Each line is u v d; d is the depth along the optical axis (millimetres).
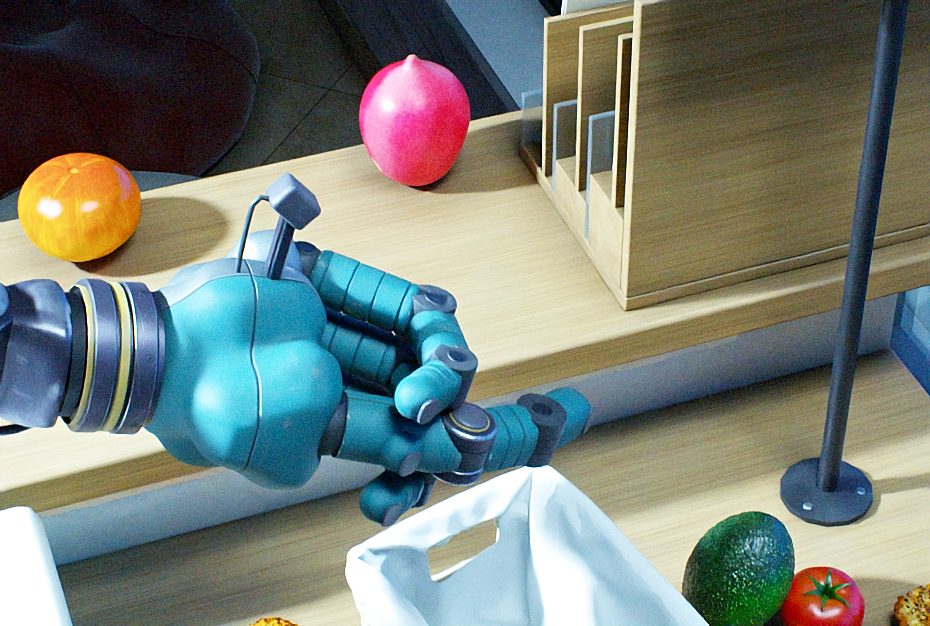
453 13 2907
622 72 1337
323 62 3649
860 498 1494
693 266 1433
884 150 1304
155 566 1455
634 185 1367
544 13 2901
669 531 1478
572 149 1533
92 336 1066
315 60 3654
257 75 3539
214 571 1451
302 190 1076
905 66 1390
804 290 1460
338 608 1422
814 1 1326
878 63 1264
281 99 3557
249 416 1071
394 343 1177
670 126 1347
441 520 1292
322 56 3664
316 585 1440
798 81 1363
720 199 1403
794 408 1581
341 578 1445
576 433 1191
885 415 1573
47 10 3452
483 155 1587
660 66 1313
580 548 1298
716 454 1541
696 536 1474
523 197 1544
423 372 1100
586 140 1447
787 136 1390
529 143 1578
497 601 1347
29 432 1344
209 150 3324
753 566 1339
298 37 3715
